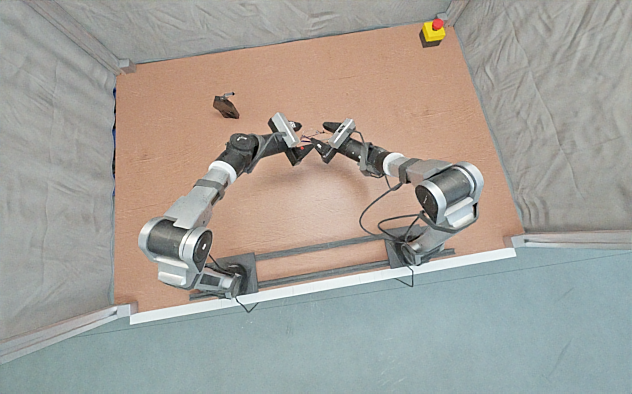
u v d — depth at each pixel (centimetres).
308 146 67.0
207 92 90.4
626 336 150.0
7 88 56.9
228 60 93.3
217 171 46.8
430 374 146.3
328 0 82.2
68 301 63.1
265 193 82.1
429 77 91.2
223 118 88.1
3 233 51.8
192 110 88.9
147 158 85.0
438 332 151.1
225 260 75.0
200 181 43.8
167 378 146.7
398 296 155.7
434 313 153.4
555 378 145.4
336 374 146.6
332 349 149.5
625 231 50.7
